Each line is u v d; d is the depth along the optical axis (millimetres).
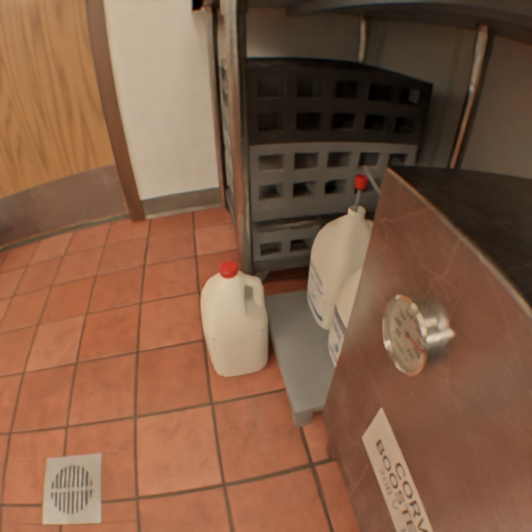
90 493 610
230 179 1104
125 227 1328
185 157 1211
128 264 1144
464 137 640
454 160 696
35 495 583
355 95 649
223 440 714
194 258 1161
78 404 756
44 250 1242
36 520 545
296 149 694
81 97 938
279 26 882
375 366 334
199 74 969
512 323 146
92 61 846
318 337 787
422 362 224
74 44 764
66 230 1342
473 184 230
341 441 491
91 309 989
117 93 932
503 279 150
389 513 336
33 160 1045
